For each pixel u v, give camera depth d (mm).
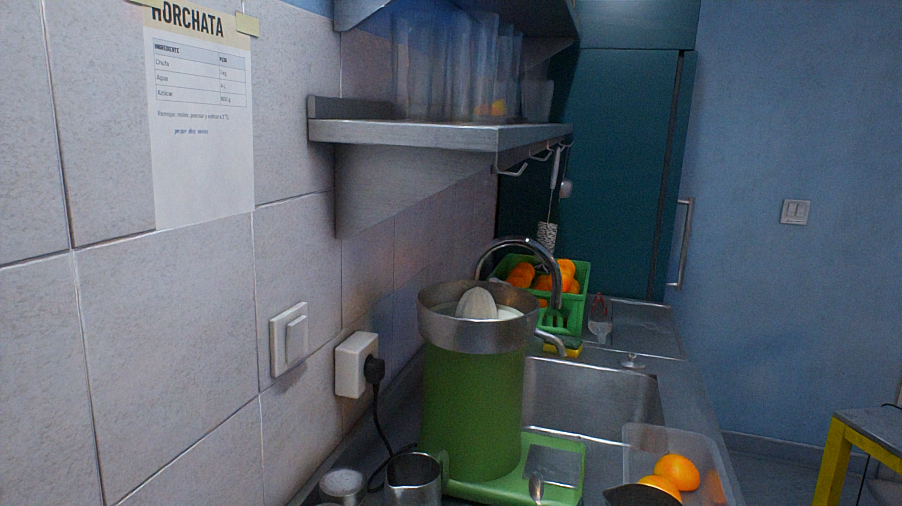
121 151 462
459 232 1586
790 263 2390
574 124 1927
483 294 891
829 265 2349
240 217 623
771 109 2285
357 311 959
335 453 909
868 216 2270
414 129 693
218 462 631
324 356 858
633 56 1828
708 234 2457
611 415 1428
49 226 409
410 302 1230
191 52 525
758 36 2242
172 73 505
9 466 399
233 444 655
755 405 2560
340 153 812
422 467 835
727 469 1010
